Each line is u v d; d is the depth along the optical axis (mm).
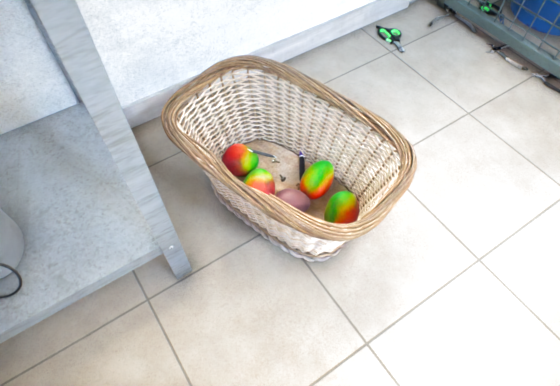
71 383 736
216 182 863
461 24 1325
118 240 737
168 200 950
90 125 890
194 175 990
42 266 709
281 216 665
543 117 1101
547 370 753
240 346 773
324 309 812
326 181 873
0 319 659
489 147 1043
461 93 1150
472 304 820
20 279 663
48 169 824
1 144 859
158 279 845
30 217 763
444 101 1133
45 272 703
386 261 869
